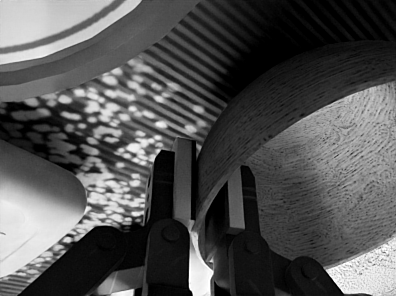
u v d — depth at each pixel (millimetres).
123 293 247
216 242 164
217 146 160
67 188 189
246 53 191
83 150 203
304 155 235
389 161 229
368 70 143
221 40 183
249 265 148
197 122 212
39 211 181
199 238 175
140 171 224
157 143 214
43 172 182
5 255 194
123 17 95
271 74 163
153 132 208
